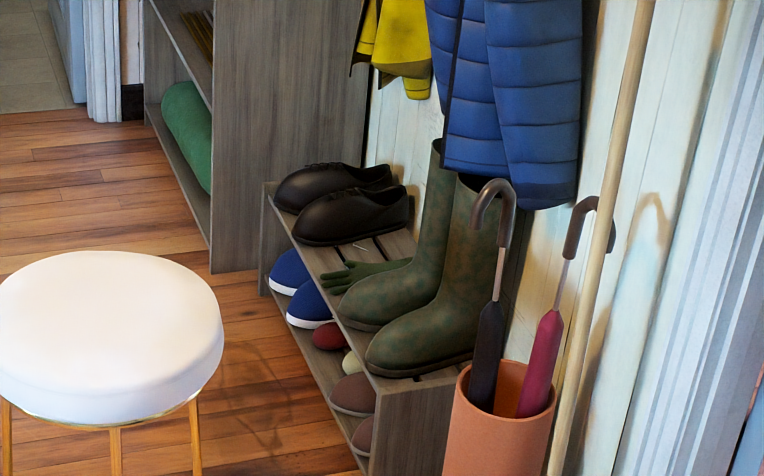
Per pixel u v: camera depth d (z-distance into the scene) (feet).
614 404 7.078
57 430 8.878
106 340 5.731
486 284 7.821
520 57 6.478
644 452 6.729
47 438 8.803
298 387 9.439
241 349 9.786
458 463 7.353
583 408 7.433
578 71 6.763
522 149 6.868
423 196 9.410
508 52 6.460
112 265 6.242
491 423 7.046
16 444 8.732
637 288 6.693
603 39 6.708
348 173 9.523
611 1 6.586
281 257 9.925
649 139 6.406
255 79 9.720
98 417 5.622
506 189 6.316
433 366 8.053
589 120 6.952
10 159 12.049
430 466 8.258
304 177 9.482
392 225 9.439
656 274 6.500
